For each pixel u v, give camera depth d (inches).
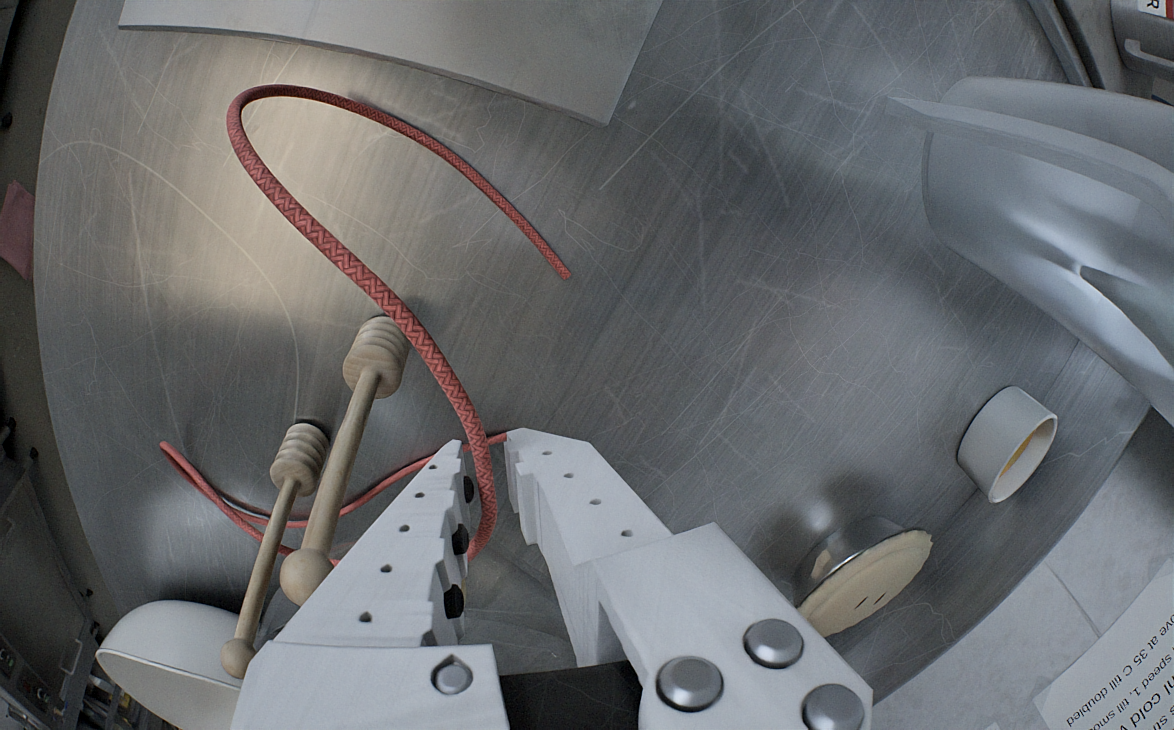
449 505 3.11
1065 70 5.79
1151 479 7.61
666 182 6.28
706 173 6.31
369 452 7.60
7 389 31.77
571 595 2.71
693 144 6.06
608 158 5.97
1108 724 5.28
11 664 20.16
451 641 2.66
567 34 4.60
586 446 3.88
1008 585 11.12
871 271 7.72
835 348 8.46
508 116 5.44
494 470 8.31
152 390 6.04
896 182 6.87
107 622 59.57
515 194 5.99
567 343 7.29
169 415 6.35
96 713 50.33
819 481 10.53
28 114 19.11
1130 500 8.21
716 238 6.86
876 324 8.39
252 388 6.52
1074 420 10.69
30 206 23.99
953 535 13.91
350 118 4.99
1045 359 10.87
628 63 4.90
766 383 8.53
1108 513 8.90
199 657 6.68
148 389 6.01
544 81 4.86
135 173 4.35
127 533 7.42
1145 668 5.10
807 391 8.87
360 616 2.09
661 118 5.80
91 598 54.94
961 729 10.39
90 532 7.16
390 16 4.07
